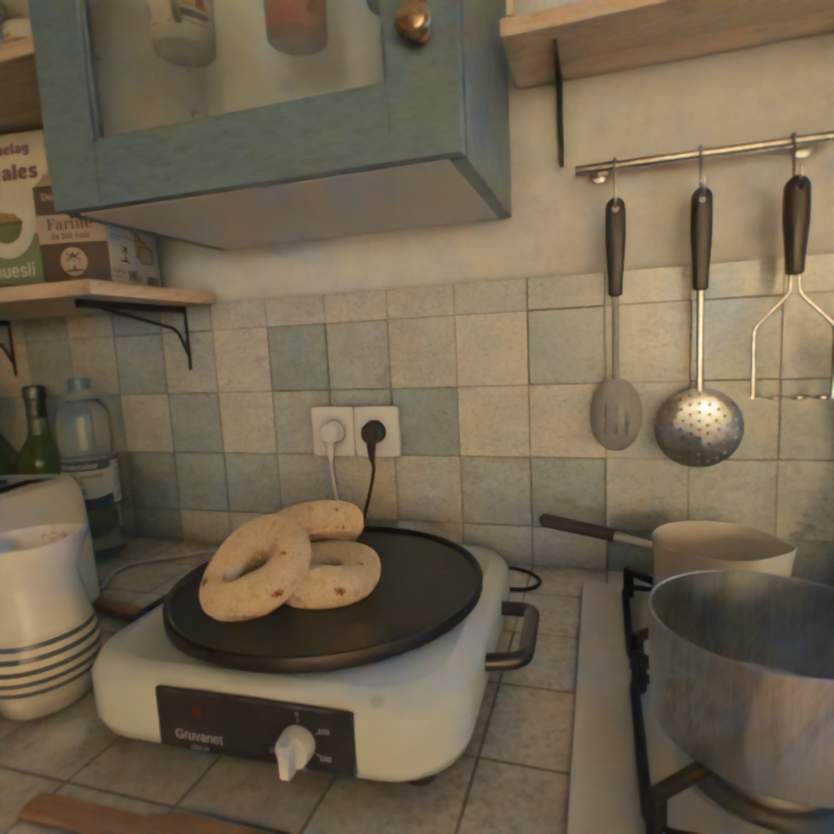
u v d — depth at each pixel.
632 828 0.398
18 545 0.605
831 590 0.465
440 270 0.869
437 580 0.602
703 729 0.390
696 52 0.718
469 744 0.495
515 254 0.833
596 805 0.419
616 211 0.785
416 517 0.926
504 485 0.875
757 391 0.755
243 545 0.555
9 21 0.748
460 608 0.524
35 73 0.772
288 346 0.952
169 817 0.426
